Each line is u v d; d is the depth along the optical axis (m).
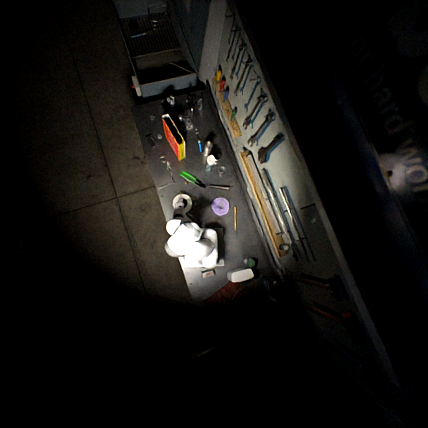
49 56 2.776
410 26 0.509
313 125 0.841
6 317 2.285
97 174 2.618
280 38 0.885
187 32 1.885
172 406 2.332
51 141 2.615
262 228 1.824
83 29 2.888
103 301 2.410
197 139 1.867
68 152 2.618
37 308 2.328
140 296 2.462
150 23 2.153
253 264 1.672
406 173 0.608
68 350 2.227
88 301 2.392
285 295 1.679
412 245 0.662
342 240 0.781
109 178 2.627
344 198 0.808
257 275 1.757
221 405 2.388
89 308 2.383
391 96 0.587
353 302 0.967
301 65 0.851
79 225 2.504
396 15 0.527
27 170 2.532
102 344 2.344
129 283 2.470
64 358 2.213
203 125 1.906
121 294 2.442
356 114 0.695
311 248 1.151
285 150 1.094
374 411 1.136
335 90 0.742
